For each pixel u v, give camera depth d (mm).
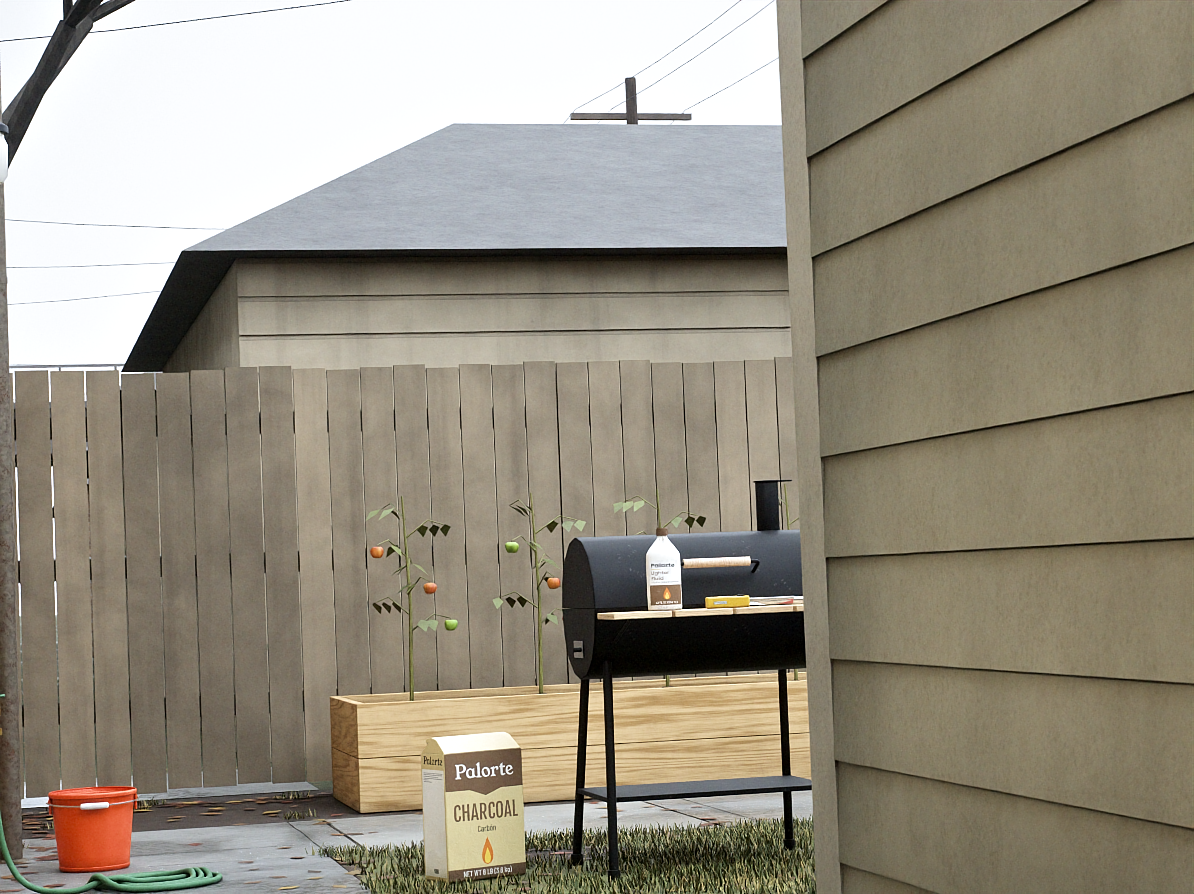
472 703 9434
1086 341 2295
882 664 2859
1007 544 2481
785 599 6999
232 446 10321
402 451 10495
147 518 10216
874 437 2851
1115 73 2220
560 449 10664
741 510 10846
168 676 10196
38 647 10077
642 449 10754
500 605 10571
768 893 6474
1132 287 2203
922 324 2694
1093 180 2274
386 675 10417
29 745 10044
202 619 10245
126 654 10161
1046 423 2393
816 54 3030
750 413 10885
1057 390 2356
